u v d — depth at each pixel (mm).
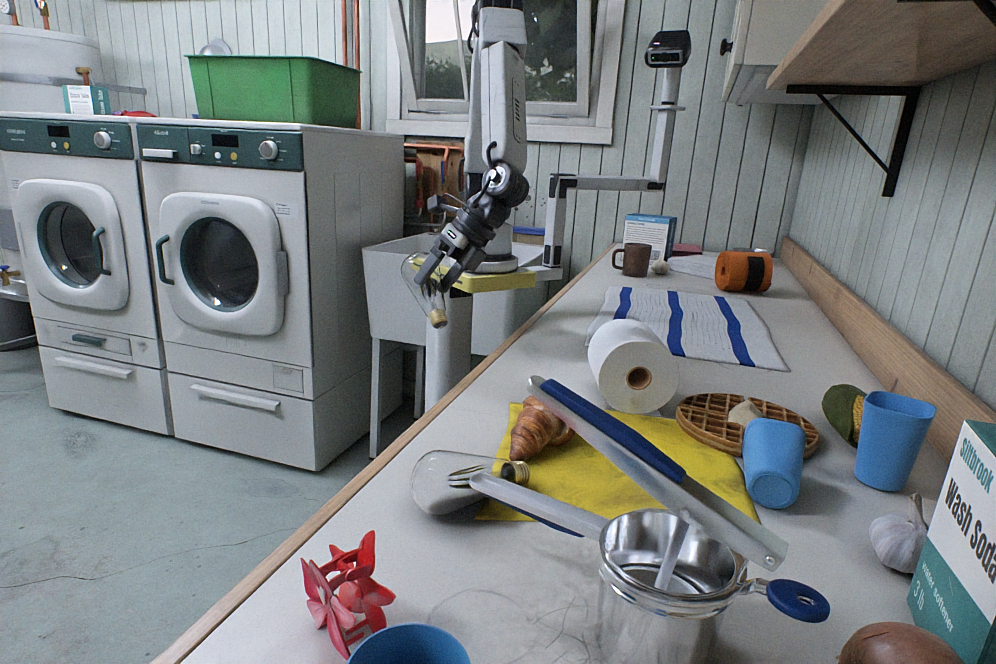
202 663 399
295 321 2086
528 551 529
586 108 2365
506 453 696
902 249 1041
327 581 390
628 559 463
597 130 2370
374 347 2255
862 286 1240
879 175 1240
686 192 2344
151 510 2013
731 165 2266
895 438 633
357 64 2565
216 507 2048
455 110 2550
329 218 2092
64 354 2533
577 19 2156
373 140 2294
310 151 1936
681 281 1755
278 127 1895
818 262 1664
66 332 2485
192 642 415
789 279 1876
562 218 1307
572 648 427
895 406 678
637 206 2419
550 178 1287
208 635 423
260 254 1996
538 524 568
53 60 2649
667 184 2359
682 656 388
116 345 2409
